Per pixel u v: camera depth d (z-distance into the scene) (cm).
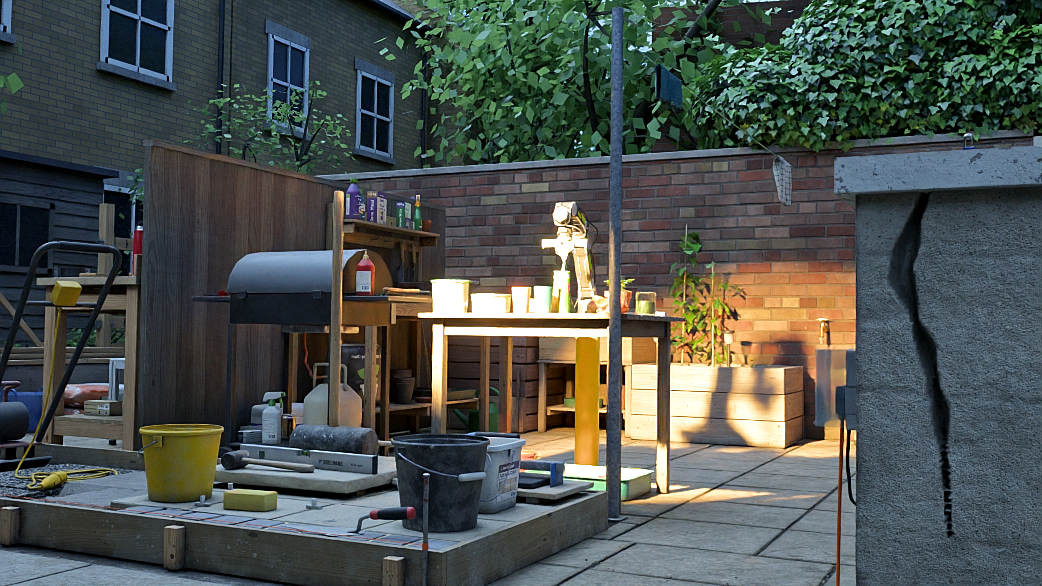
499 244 752.5
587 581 270.5
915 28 615.0
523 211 744.9
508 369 455.8
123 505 312.1
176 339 478.5
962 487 166.3
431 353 680.8
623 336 380.0
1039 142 600.4
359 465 338.2
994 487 164.2
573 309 429.0
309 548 261.6
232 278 451.5
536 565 288.7
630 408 647.2
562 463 331.2
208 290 498.7
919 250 170.7
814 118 648.7
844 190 173.1
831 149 652.2
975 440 165.8
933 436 168.7
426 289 605.8
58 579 265.9
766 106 652.5
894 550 170.3
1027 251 163.6
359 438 355.6
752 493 425.5
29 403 622.5
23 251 892.4
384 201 609.4
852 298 642.3
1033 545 161.6
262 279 444.0
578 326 380.0
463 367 687.1
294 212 557.2
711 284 682.1
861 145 642.6
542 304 385.7
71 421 487.0
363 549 254.5
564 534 310.4
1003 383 164.3
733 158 679.3
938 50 613.5
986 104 607.1
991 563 164.0
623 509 382.4
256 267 449.7
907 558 169.4
